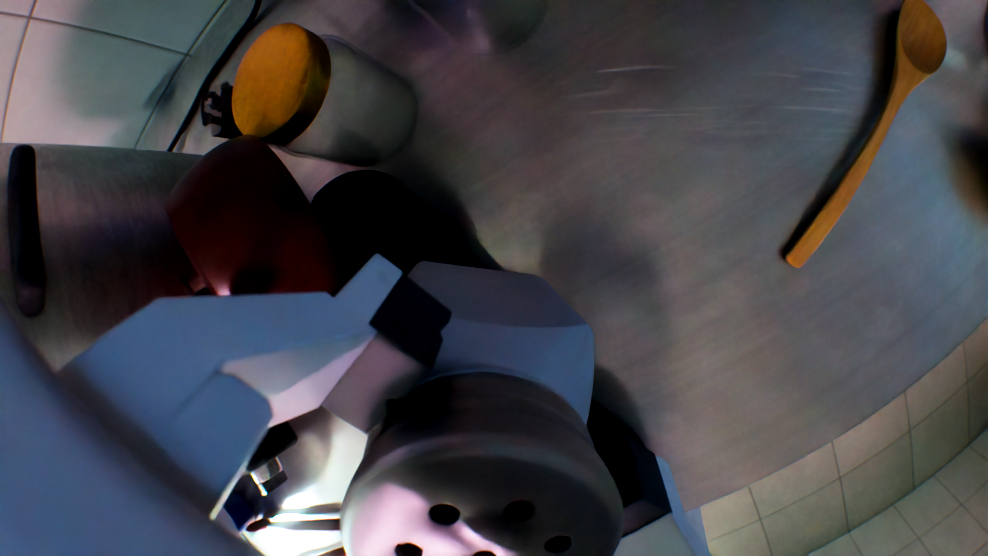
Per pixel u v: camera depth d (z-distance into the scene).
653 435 0.214
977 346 0.600
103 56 0.228
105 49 0.224
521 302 0.090
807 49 0.157
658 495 0.057
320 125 0.259
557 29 0.202
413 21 0.228
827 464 0.825
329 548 0.327
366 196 0.211
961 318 0.135
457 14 0.218
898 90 0.129
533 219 0.221
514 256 0.227
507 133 0.219
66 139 0.263
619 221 0.206
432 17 0.223
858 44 0.143
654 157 0.196
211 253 0.125
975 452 0.558
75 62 0.204
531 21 0.205
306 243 0.148
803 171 0.170
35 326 0.095
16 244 0.079
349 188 0.215
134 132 0.346
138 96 0.308
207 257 0.125
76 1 0.156
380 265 0.053
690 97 0.185
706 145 0.186
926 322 0.148
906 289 0.152
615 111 0.199
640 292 0.207
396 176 0.244
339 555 0.288
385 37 0.235
